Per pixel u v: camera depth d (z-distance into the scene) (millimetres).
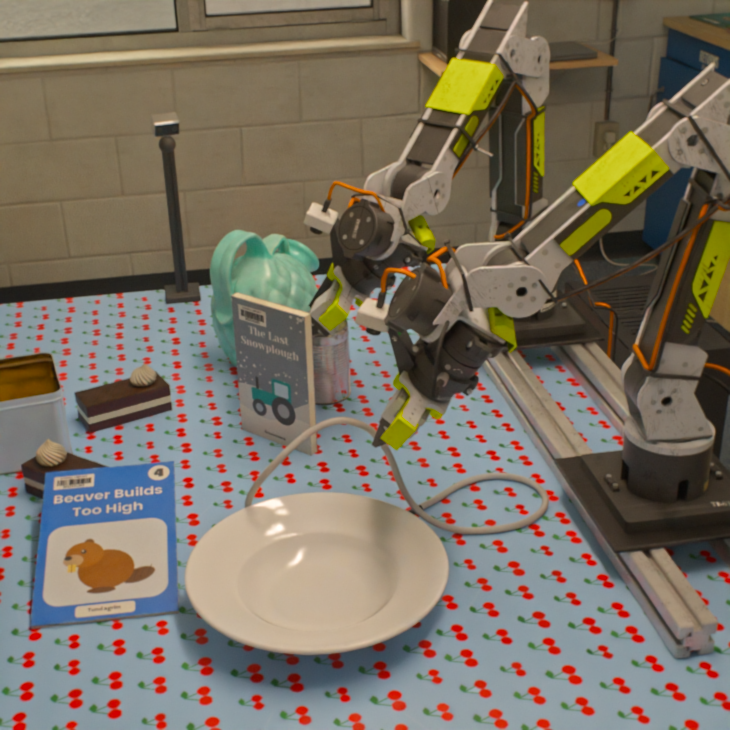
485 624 1114
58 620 1131
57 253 3664
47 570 1183
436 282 1092
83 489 1278
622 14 3629
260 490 1349
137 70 3450
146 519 1241
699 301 1095
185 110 3527
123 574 1178
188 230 3709
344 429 1477
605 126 3751
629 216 3962
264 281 1569
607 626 1105
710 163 1031
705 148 1024
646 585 1108
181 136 3561
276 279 1576
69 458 1350
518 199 1532
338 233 1352
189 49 3522
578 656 1067
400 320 1092
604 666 1054
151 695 1038
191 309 1856
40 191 3563
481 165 3780
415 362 1157
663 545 1151
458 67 1409
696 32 3417
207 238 3730
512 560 1207
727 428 2905
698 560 1197
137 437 1474
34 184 3550
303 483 1360
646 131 1064
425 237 1382
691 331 1111
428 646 1087
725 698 1011
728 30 3349
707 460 1182
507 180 1537
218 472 1389
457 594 1158
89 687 1050
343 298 1384
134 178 3596
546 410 1435
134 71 3450
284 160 3655
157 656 1086
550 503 1304
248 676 1057
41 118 3462
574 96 3727
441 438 1447
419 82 3619
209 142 3585
